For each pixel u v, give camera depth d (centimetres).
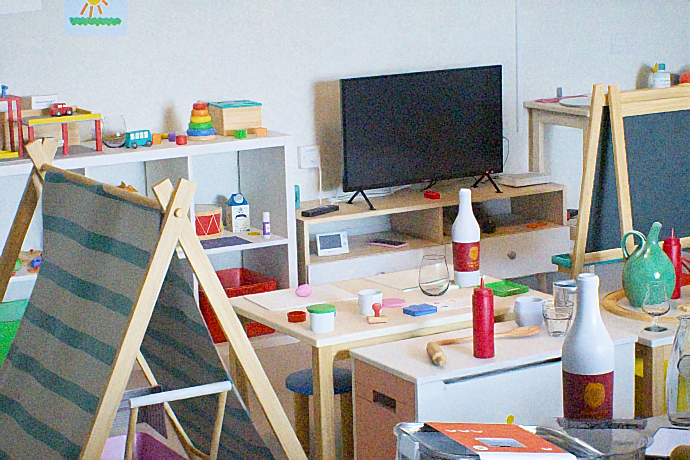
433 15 686.2
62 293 425.8
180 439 488.8
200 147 599.8
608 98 529.0
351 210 644.0
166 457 432.4
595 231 545.6
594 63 730.8
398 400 430.4
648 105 532.5
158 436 526.5
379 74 677.8
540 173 694.5
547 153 725.5
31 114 594.8
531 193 676.9
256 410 550.2
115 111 623.7
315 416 455.5
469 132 670.0
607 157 537.6
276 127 658.1
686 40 754.5
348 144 643.1
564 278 722.7
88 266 418.6
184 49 633.7
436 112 660.8
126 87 624.4
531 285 711.8
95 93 618.7
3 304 605.3
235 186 653.1
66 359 417.1
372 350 446.4
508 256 673.2
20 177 609.3
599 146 534.4
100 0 614.1
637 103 530.4
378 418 440.3
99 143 586.6
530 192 676.6
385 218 689.5
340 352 454.4
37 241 616.2
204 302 615.0
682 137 551.1
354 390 449.5
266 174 631.9
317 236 641.6
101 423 382.6
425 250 653.2
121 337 396.2
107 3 615.6
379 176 652.2
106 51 618.4
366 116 645.2
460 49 695.3
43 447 412.3
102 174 624.9
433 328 468.3
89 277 418.0
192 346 422.2
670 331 468.3
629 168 543.9
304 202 663.5
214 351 404.7
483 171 676.3
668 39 749.3
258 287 624.6
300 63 659.1
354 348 456.4
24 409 427.2
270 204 632.0
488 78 670.6
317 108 666.0
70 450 398.8
